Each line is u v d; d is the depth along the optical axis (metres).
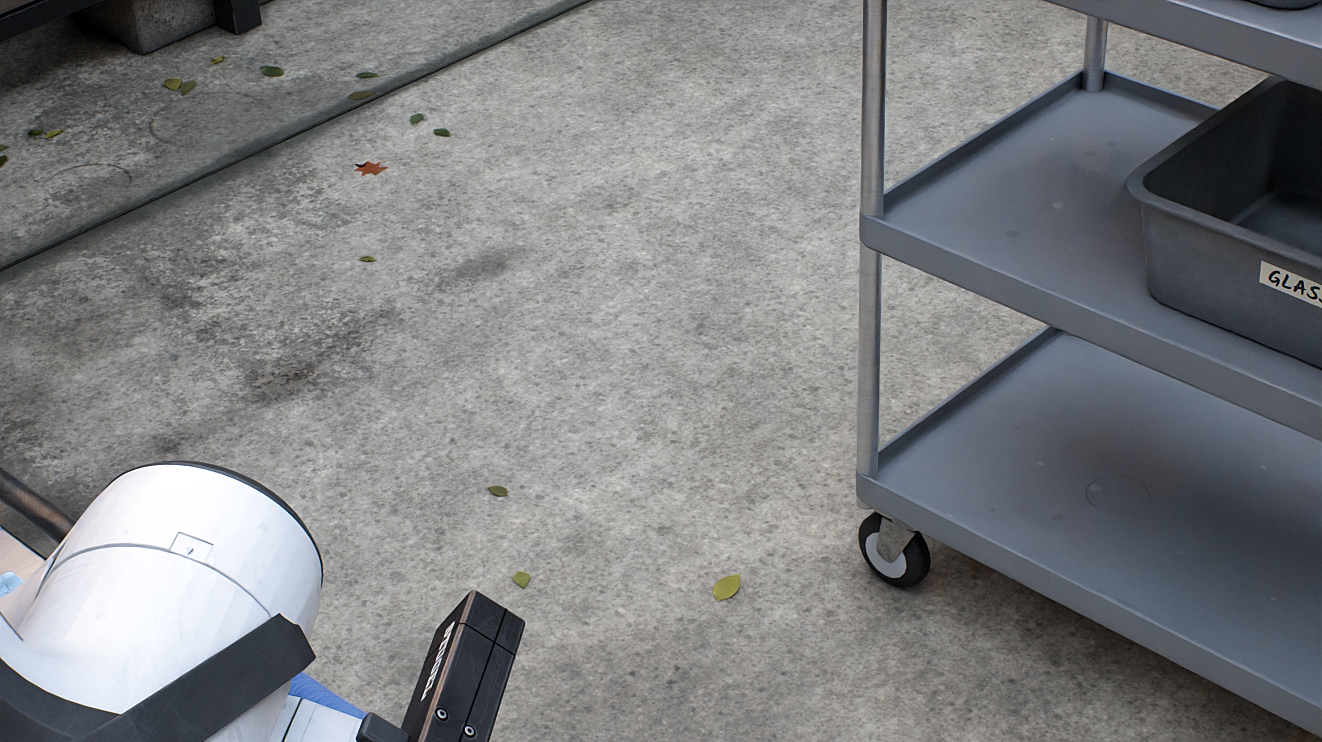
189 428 2.949
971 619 2.562
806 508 2.747
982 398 2.668
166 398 3.010
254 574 0.764
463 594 2.640
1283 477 2.513
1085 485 2.518
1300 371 2.085
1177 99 2.510
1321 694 2.218
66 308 3.214
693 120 3.606
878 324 2.400
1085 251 2.279
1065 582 2.354
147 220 3.416
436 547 2.716
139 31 3.868
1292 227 2.293
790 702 2.460
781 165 3.469
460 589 2.648
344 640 2.580
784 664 2.512
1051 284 2.230
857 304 3.128
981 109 3.594
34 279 3.285
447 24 3.949
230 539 0.766
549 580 2.654
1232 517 2.458
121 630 0.721
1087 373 2.701
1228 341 2.132
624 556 2.686
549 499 2.786
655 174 3.464
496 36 3.899
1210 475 2.523
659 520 2.741
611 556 2.687
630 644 2.552
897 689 2.470
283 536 0.785
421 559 2.698
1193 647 2.261
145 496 0.775
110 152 3.606
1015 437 2.599
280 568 0.777
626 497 2.782
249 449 2.904
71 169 3.563
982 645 2.524
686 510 2.755
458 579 2.663
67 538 0.788
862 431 2.483
